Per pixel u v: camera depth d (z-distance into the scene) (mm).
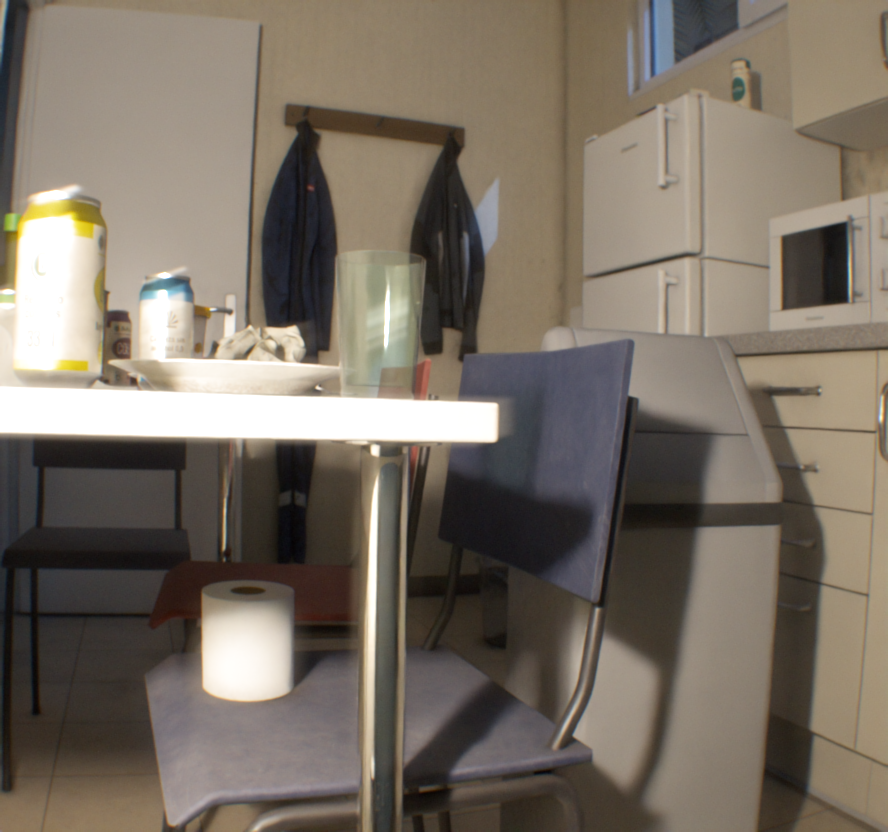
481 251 3792
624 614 1169
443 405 606
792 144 2209
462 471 1173
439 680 1042
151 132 3135
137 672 2495
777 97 2578
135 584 3148
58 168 3023
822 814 1649
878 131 2046
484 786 787
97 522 3099
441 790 772
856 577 1601
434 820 1683
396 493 648
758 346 1859
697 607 1193
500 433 1101
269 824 701
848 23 1908
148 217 3141
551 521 947
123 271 3115
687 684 1192
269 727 844
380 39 3655
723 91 2846
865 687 1558
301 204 3452
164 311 921
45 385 541
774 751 1888
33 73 3016
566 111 3972
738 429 1265
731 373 1335
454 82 3784
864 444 1594
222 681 917
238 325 3264
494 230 3866
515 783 798
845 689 1610
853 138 2129
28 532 1914
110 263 3098
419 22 3718
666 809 1190
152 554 1753
